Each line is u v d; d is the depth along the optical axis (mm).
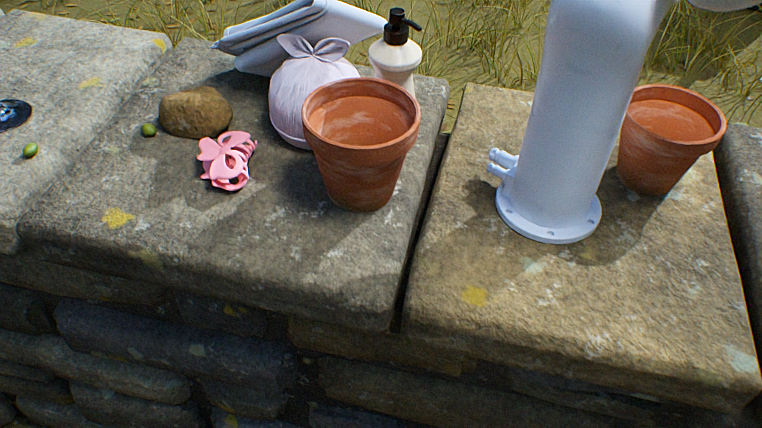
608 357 641
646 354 635
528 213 737
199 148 838
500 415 825
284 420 1043
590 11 545
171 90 927
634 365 638
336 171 703
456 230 745
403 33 759
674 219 769
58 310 918
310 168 815
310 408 975
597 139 644
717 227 762
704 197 798
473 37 2354
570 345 646
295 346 871
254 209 761
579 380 703
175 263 714
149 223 740
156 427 1092
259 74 919
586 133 637
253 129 869
